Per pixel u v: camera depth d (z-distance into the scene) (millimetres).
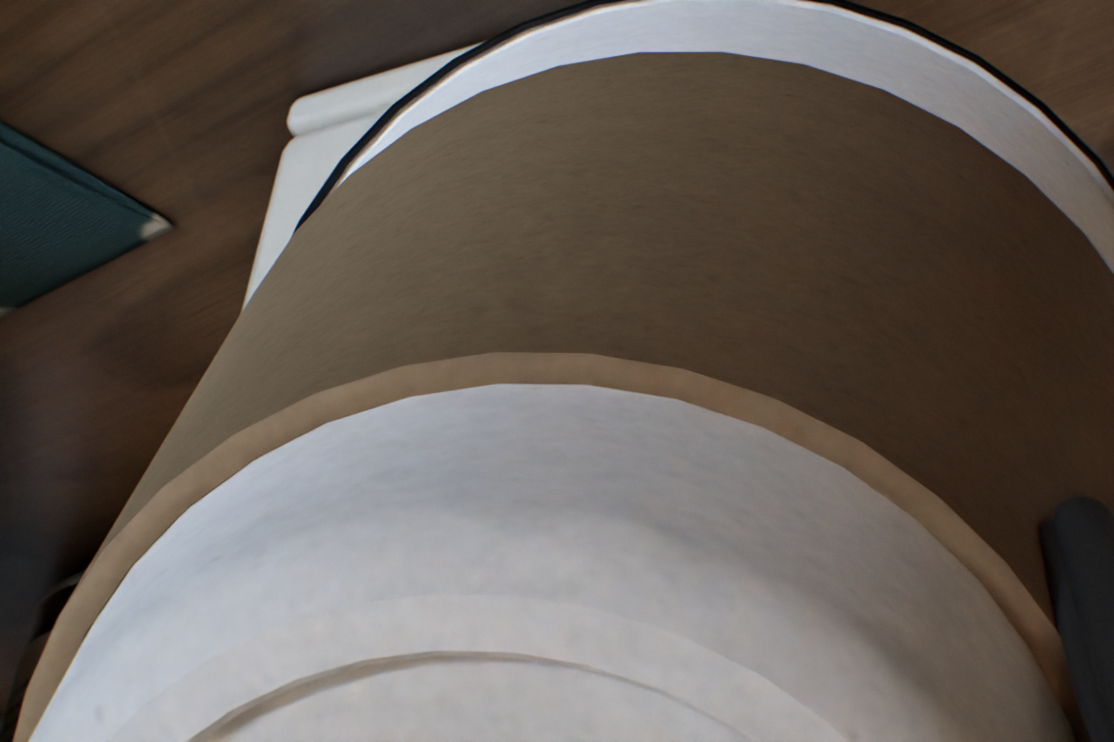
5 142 408
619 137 152
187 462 123
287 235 372
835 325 128
